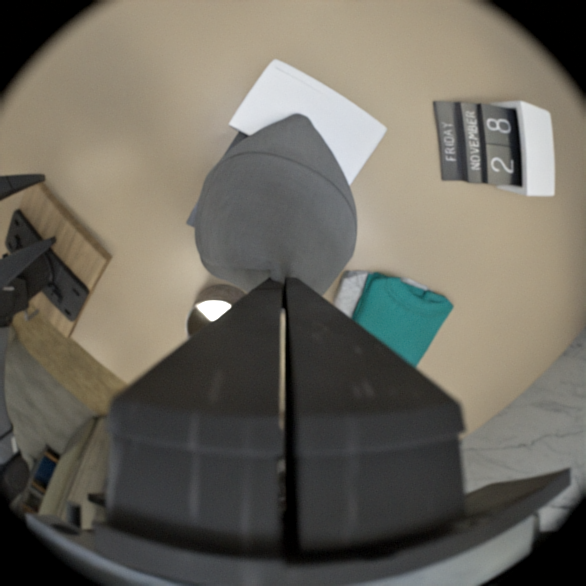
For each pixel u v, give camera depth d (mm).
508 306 375
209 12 173
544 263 340
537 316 394
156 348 372
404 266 332
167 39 185
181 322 353
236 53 206
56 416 1630
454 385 453
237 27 188
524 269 343
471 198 291
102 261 287
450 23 173
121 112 222
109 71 191
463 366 430
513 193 285
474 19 160
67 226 260
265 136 178
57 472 1304
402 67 216
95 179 255
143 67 198
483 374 449
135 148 246
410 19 179
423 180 282
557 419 382
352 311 346
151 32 175
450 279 344
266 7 176
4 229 257
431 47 198
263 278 152
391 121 249
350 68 220
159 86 214
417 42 197
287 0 172
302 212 144
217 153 260
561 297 379
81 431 1547
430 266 334
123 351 373
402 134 256
